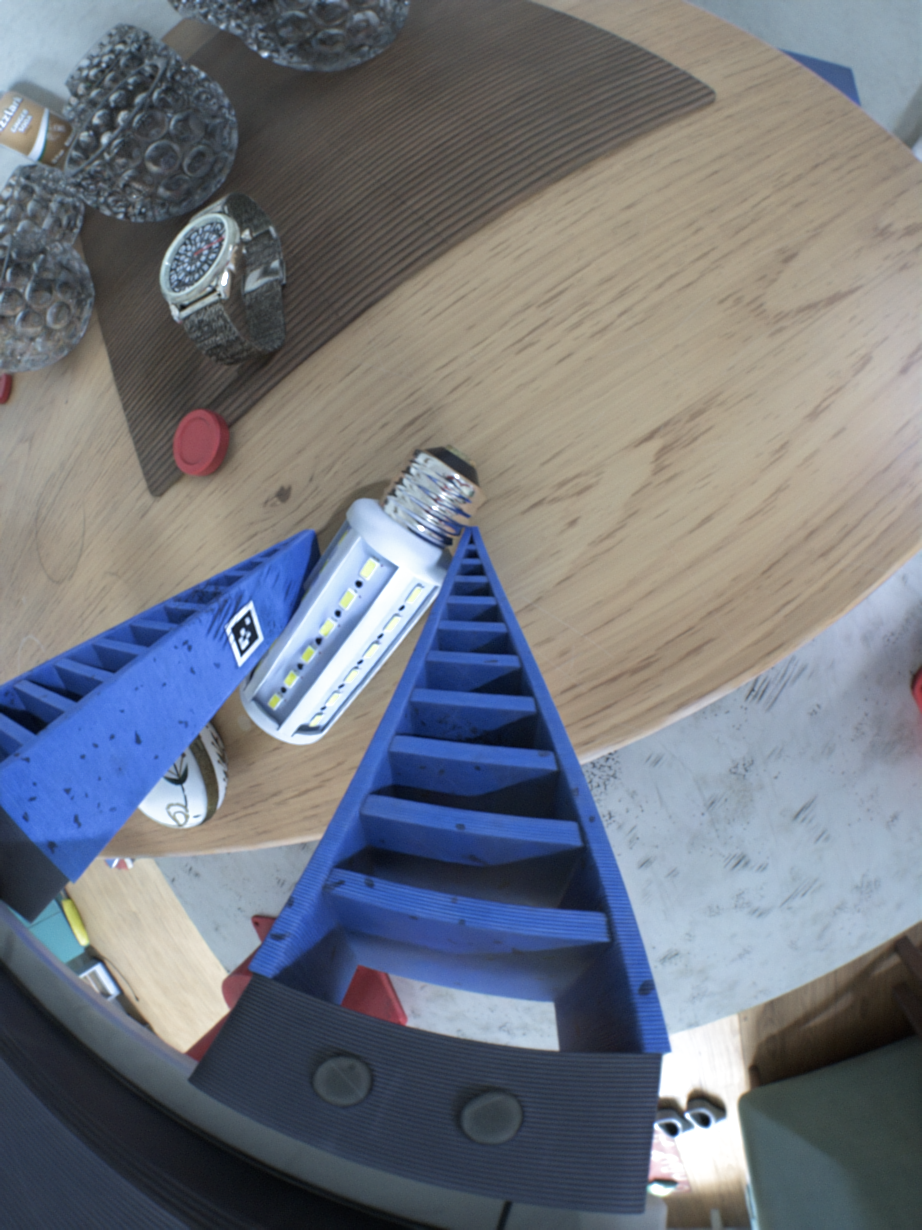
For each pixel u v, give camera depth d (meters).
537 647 0.128
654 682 0.109
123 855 0.252
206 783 0.163
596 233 0.109
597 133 0.099
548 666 0.126
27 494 0.294
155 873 1.428
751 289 0.085
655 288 0.102
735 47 0.054
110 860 1.431
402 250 0.141
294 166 0.165
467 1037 0.226
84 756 0.067
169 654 0.088
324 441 0.163
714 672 0.100
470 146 0.124
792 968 0.110
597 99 0.095
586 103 0.098
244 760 0.187
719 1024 0.454
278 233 0.169
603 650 0.118
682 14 0.060
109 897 1.675
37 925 1.742
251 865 0.325
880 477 0.067
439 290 0.139
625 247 0.105
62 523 0.263
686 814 0.173
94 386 0.244
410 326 0.145
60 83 0.273
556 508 0.124
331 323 0.157
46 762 0.060
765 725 0.154
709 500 0.101
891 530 0.066
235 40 0.192
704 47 0.063
